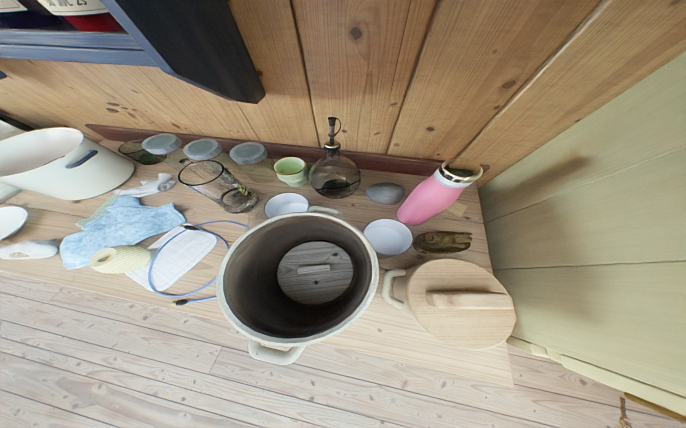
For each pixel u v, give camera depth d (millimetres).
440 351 298
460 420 793
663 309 185
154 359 925
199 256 390
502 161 430
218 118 458
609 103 273
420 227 424
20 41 206
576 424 781
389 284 272
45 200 487
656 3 188
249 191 428
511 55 246
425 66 275
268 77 334
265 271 325
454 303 206
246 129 482
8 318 1037
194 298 348
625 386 199
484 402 822
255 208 461
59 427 800
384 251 384
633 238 216
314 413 811
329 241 396
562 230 293
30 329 1006
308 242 380
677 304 178
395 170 509
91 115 545
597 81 257
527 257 340
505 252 391
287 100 374
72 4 191
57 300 1085
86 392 861
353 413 809
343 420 798
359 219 439
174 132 547
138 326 1006
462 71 273
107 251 336
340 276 341
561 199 306
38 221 450
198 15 213
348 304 269
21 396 857
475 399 828
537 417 794
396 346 302
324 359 914
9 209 447
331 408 819
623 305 211
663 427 773
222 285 210
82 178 440
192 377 885
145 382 877
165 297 349
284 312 277
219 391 856
